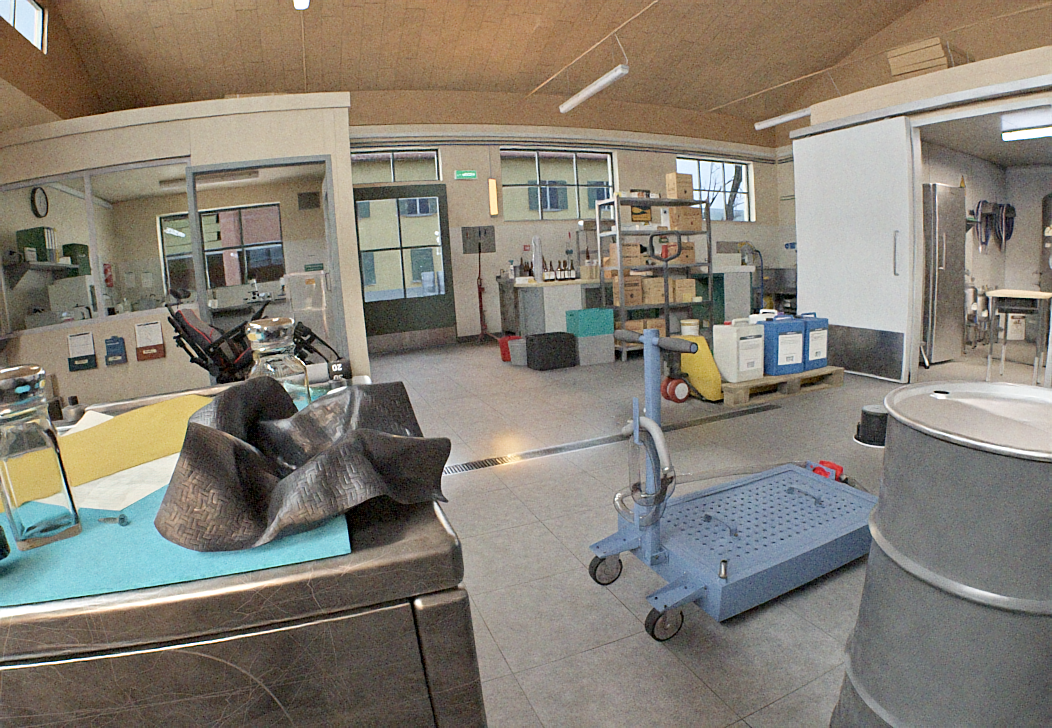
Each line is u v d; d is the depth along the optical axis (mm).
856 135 3872
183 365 4020
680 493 2324
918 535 720
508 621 1522
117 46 4792
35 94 3773
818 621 1365
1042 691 590
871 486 2178
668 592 1405
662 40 6989
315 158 4090
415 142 7266
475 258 7926
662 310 6260
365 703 251
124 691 204
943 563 676
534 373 5301
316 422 340
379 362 6754
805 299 4762
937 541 685
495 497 2428
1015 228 5755
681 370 3968
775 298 9422
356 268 4409
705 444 2927
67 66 4379
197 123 3687
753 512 1693
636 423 1414
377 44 6116
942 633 680
